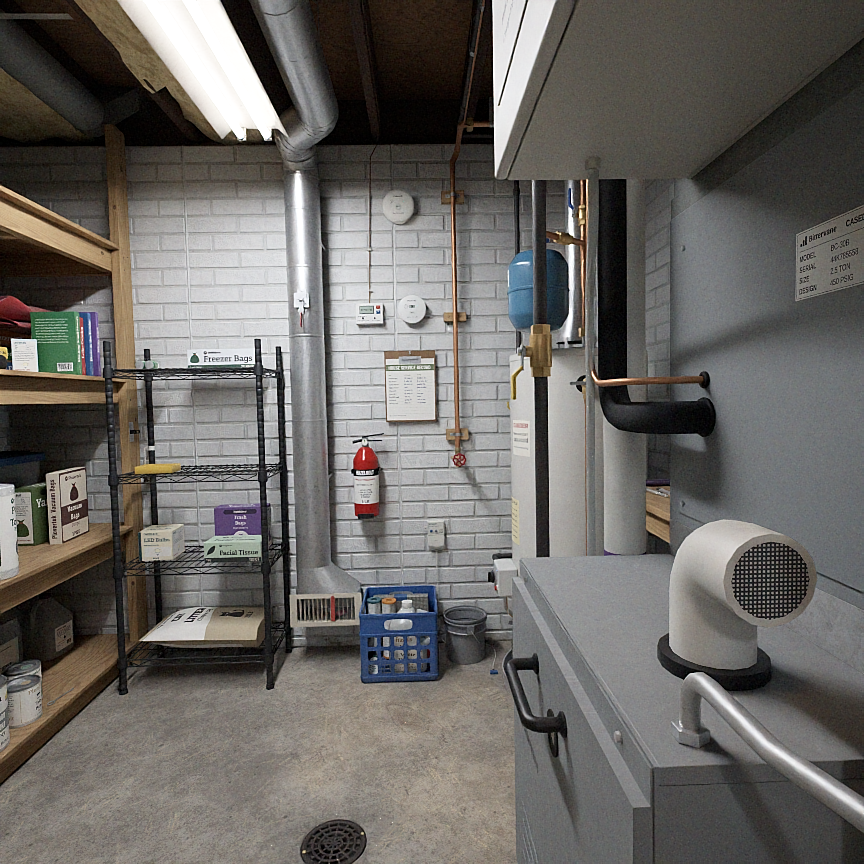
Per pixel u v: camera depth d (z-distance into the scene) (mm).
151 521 2527
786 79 489
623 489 816
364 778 1677
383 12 2036
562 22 408
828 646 480
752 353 576
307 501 2368
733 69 472
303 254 2318
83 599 2534
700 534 428
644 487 825
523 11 491
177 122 2334
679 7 395
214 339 2500
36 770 1749
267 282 2494
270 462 2530
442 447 2550
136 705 2113
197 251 2479
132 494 2416
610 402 778
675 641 456
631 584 661
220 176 2461
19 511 2097
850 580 451
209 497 2529
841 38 435
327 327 2508
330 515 2549
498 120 658
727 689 421
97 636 2497
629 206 794
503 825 1482
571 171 678
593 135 586
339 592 2382
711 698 324
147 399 2450
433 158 2485
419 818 1513
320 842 1439
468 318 2526
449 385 2541
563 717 498
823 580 485
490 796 1590
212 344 2496
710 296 656
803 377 501
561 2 388
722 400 635
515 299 1827
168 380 2498
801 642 500
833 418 466
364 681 2235
